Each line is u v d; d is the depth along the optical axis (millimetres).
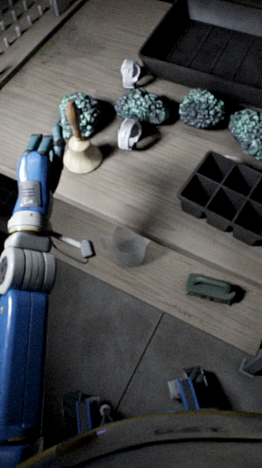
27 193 565
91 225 1425
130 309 1465
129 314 1455
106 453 209
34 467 273
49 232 576
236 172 733
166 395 1311
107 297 1492
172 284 1298
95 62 969
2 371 478
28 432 466
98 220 1435
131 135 822
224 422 277
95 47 998
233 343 1194
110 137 842
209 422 274
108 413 944
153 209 745
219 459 163
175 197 757
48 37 1017
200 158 803
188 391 1093
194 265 1329
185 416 315
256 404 1286
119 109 816
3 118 884
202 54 963
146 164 801
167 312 1252
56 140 587
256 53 957
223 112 803
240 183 747
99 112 825
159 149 819
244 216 716
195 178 721
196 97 816
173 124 853
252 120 768
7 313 503
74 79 940
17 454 443
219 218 663
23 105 903
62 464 224
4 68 947
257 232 711
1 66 951
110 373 1353
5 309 510
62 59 980
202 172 747
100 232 1409
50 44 1012
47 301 534
